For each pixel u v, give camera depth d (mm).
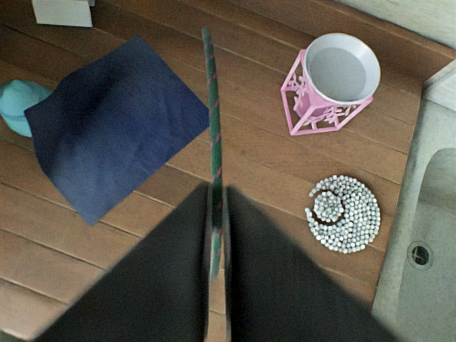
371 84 406
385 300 490
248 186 474
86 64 492
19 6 503
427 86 593
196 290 62
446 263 809
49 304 405
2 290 403
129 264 65
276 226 83
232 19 543
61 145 449
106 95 481
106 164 456
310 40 551
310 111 416
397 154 516
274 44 540
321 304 54
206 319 75
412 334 750
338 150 505
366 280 459
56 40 496
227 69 518
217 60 520
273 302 55
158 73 500
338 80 412
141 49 507
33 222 427
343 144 509
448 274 802
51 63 485
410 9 465
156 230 79
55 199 437
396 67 549
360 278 459
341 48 424
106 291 57
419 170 552
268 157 489
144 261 66
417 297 778
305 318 51
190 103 494
